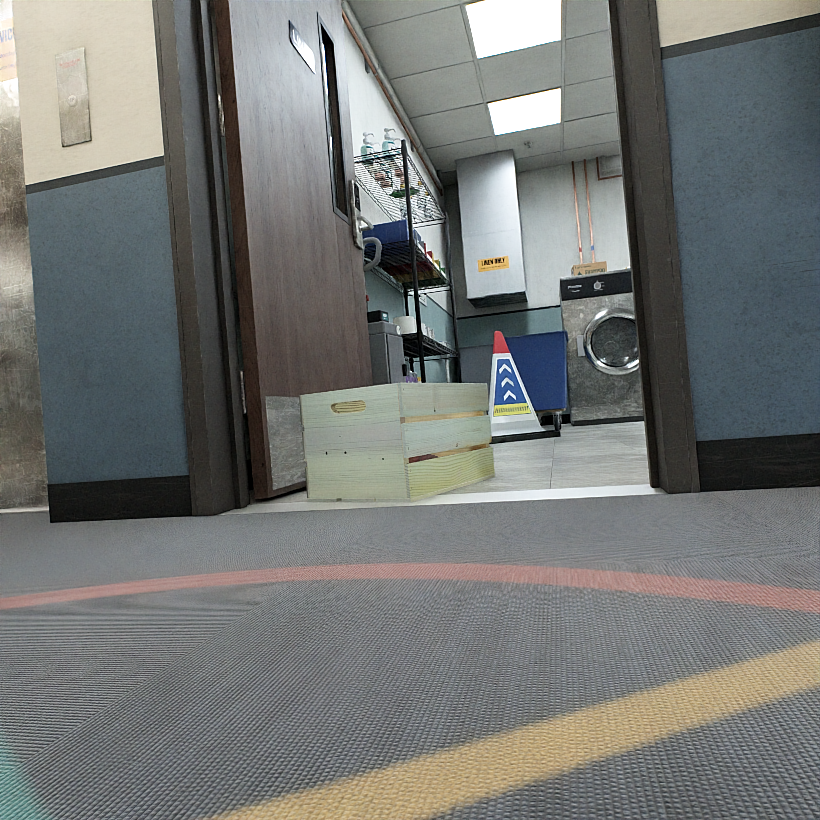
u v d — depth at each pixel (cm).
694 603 54.8
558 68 442.3
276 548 96.4
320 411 150.0
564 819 27.7
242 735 37.8
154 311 146.5
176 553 99.2
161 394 146.2
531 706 38.4
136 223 147.5
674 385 116.9
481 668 44.7
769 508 95.2
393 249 316.7
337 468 147.6
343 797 30.7
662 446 119.0
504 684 41.8
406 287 410.7
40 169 154.4
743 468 114.8
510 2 365.1
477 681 42.6
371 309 348.6
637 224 125.9
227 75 160.2
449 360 594.3
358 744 35.6
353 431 144.5
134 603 70.7
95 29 150.1
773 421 113.8
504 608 57.8
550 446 287.2
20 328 193.2
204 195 149.4
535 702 38.9
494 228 577.2
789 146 112.8
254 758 35.0
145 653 53.8
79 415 152.0
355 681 44.3
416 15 371.3
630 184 127.7
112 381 149.6
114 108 148.9
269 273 169.7
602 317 511.7
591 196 613.6
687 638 47.0
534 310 628.3
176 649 54.2
